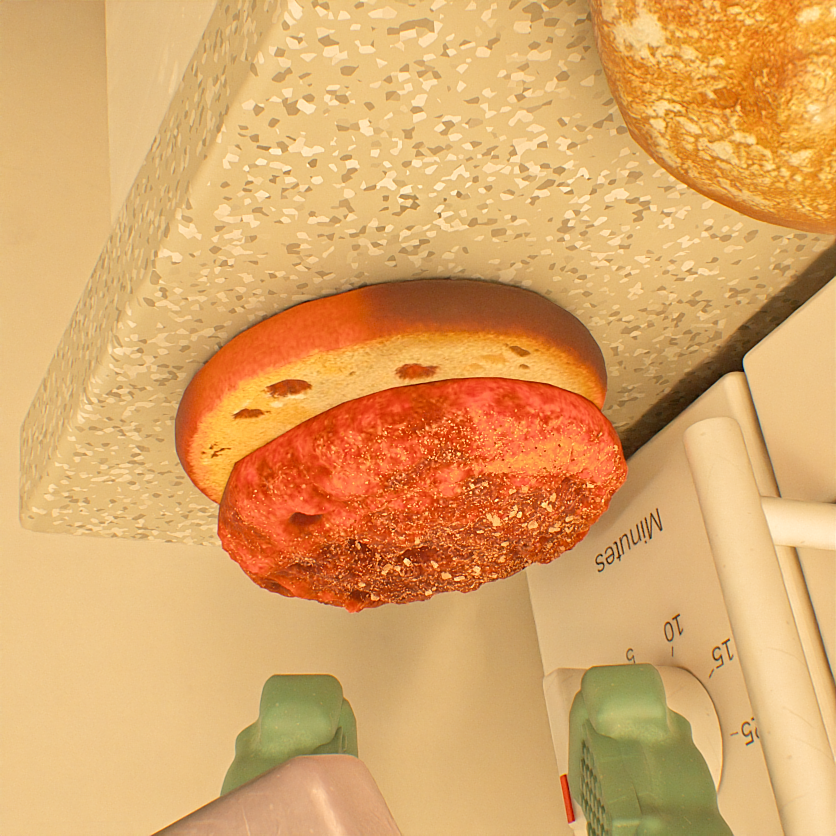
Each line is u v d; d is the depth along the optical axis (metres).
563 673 0.343
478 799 0.607
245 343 0.325
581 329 0.338
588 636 0.392
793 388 0.329
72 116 0.703
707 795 0.257
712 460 0.284
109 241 0.353
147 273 0.317
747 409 0.347
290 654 0.603
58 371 0.388
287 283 0.323
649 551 0.372
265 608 0.609
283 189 0.294
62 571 0.577
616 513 0.387
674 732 0.273
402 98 0.275
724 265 0.340
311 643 0.610
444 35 0.262
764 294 0.353
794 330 0.332
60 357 0.388
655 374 0.380
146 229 0.322
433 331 0.316
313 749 0.268
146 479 0.394
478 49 0.266
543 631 0.413
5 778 0.525
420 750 0.607
